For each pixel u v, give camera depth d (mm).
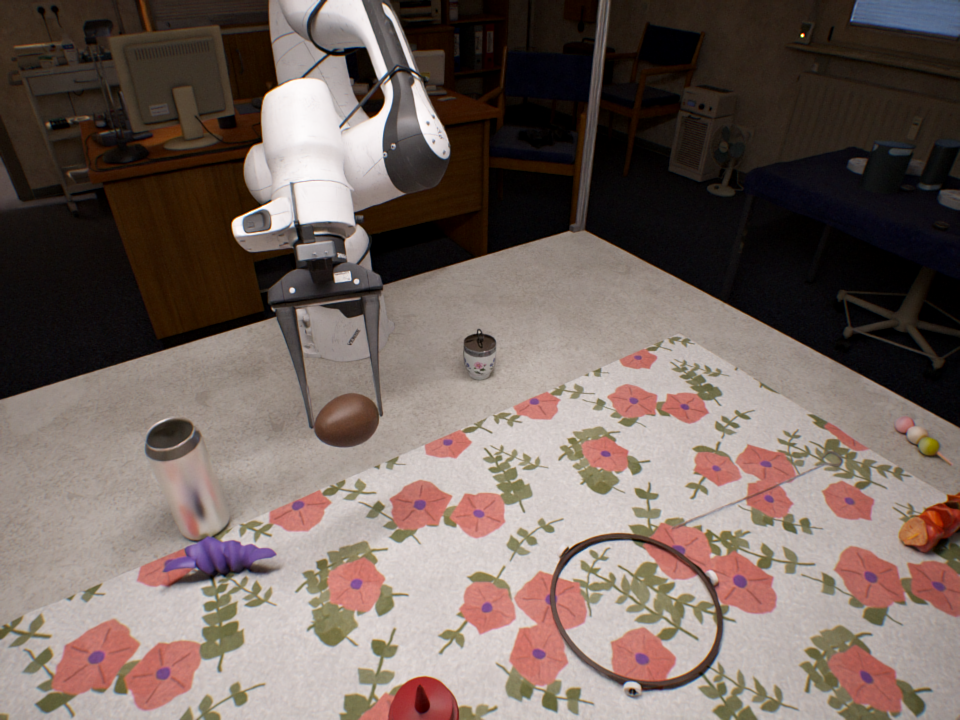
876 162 2023
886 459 902
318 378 1071
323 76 901
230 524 810
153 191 2087
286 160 642
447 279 1368
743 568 749
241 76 3725
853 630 680
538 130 3265
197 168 2122
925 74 2948
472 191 2786
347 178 713
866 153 2434
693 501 838
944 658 650
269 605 708
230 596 718
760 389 1040
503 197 3758
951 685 626
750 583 731
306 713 610
